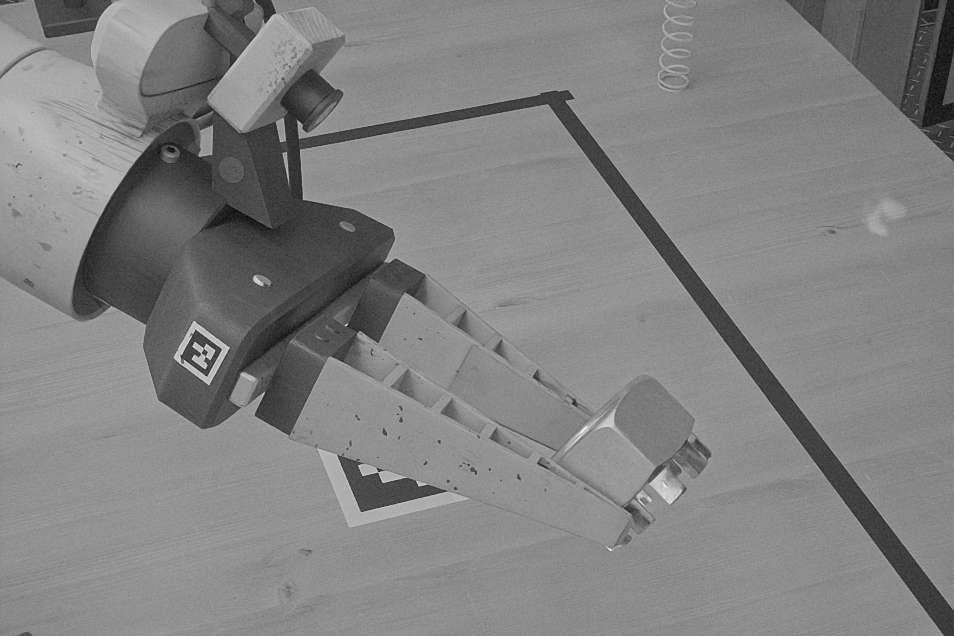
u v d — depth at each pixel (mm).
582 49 1377
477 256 1154
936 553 942
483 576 925
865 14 2415
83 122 513
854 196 1216
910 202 1211
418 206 1200
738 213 1197
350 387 483
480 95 1319
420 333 558
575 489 497
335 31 526
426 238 1170
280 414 487
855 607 910
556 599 912
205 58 528
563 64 1357
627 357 1072
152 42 481
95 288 531
